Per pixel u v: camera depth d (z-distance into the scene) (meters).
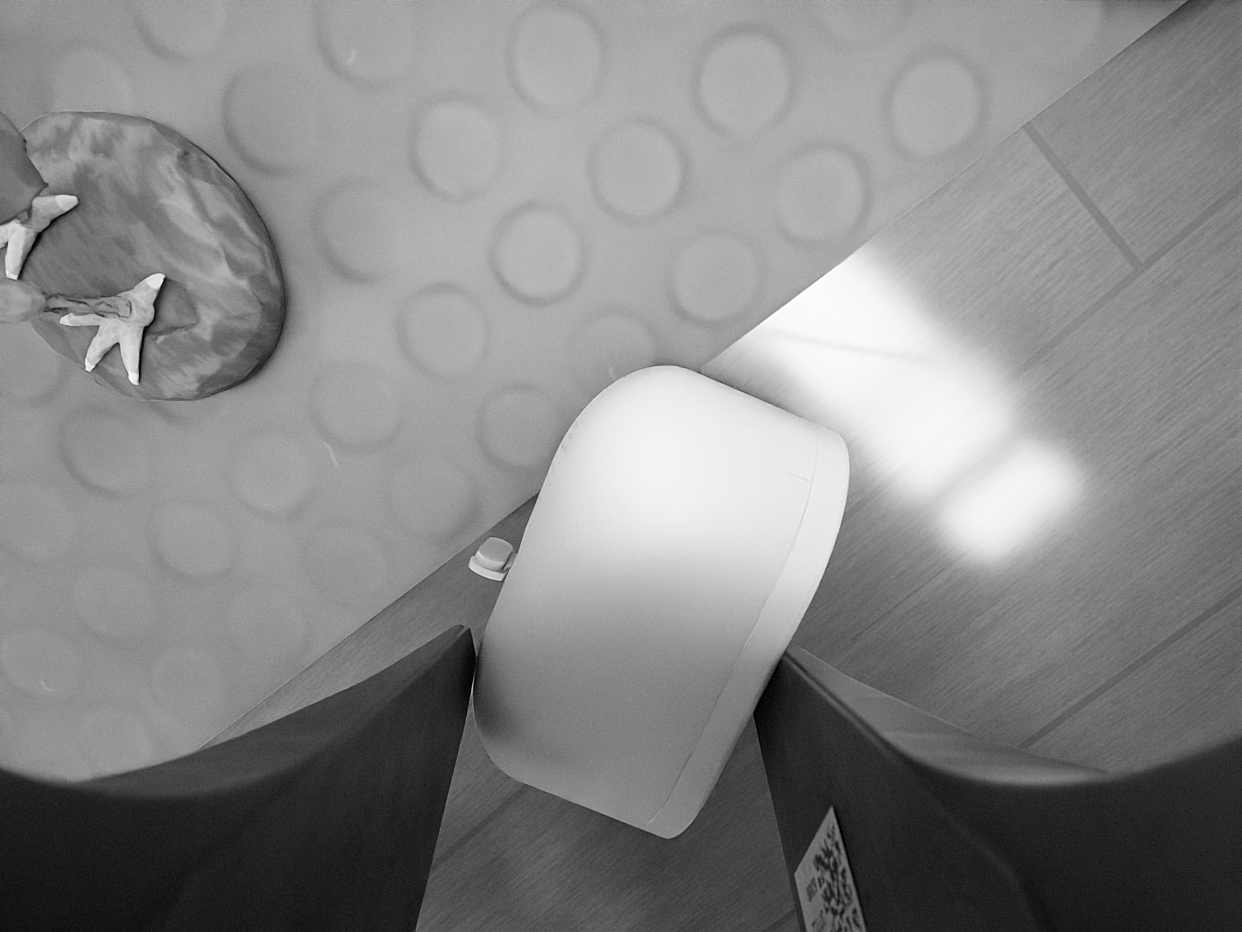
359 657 0.181
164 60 0.147
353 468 0.165
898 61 0.142
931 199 0.151
